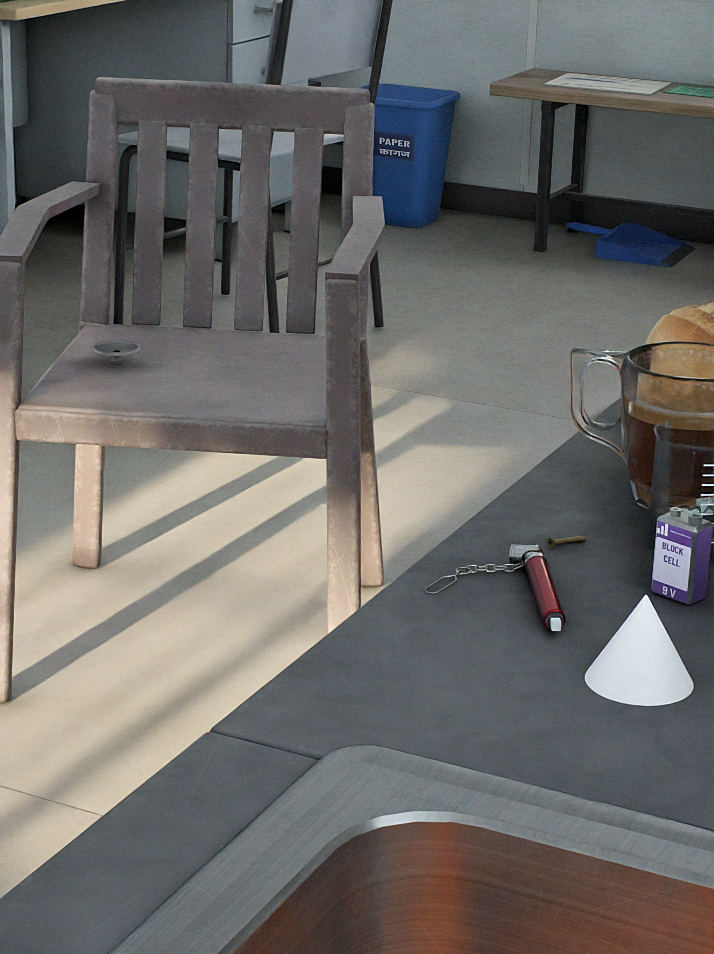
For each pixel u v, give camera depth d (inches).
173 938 30.10
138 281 121.99
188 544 134.78
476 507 142.66
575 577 43.70
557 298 196.31
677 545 42.14
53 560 131.58
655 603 42.50
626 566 44.36
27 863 96.57
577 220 221.95
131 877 31.85
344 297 104.08
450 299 194.90
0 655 111.18
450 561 44.36
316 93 118.98
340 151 235.96
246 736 36.43
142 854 32.51
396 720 37.15
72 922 30.61
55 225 219.20
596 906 33.08
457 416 161.56
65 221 221.08
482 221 226.49
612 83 210.68
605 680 38.39
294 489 145.06
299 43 166.20
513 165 226.88
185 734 109.37
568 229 222.72
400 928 34.27
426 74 228.22
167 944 29.95
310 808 33.85
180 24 199.76
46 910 30.90
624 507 47.76
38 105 210.10
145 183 121.14
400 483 146.80
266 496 143.59
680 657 40.03
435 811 33.88
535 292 198.21
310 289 121.03
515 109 224.75
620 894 32.83
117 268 178.61
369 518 126.25
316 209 120.35
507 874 33.68
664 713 37.71
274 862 32.21
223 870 31.82
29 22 207.50
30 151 212.29
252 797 34.34
